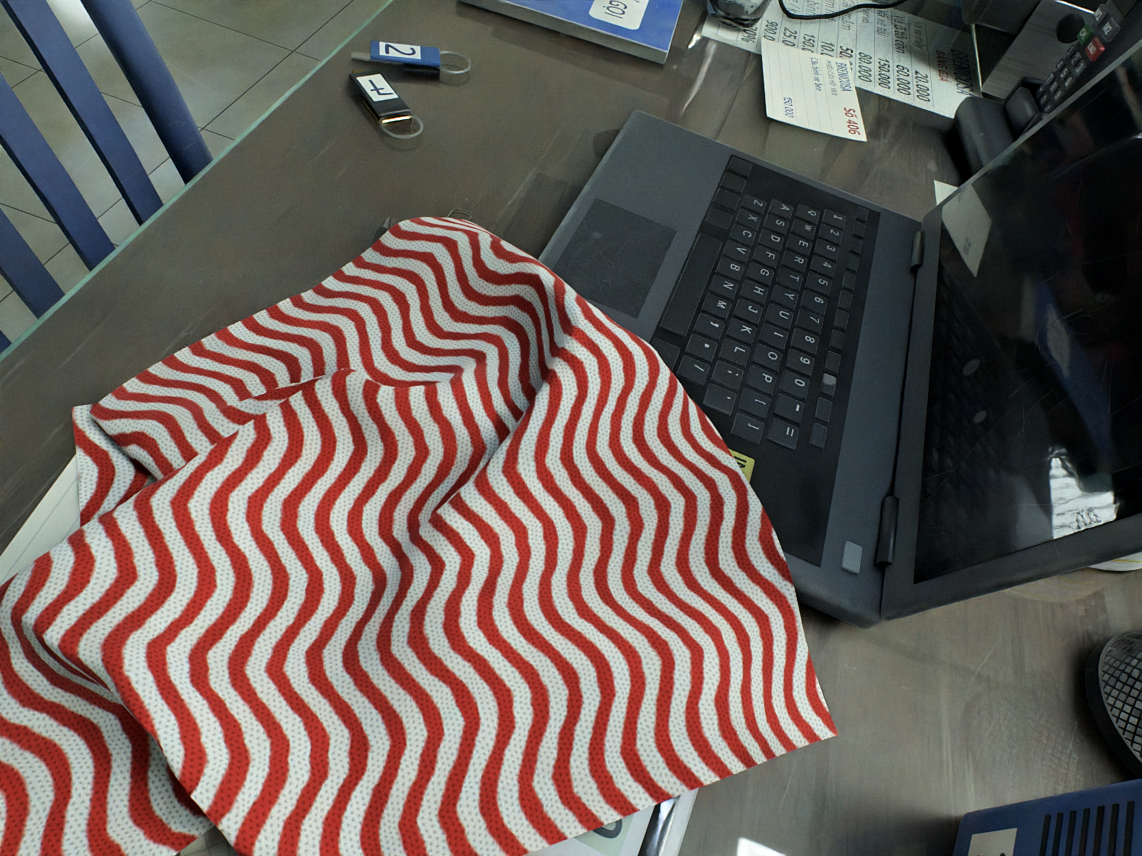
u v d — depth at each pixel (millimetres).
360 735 263
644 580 324
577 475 329
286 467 315
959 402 359
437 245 401
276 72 1774
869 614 329
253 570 290
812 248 476
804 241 476
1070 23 637
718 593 326
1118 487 254
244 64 1768
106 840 244
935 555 314
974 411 345
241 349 367
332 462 323
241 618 278
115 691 235
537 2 614
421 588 297
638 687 287
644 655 296
